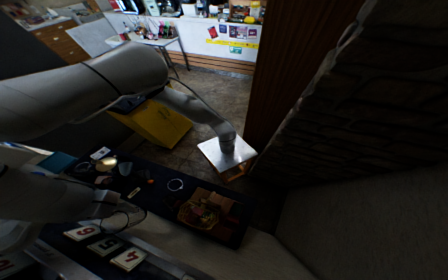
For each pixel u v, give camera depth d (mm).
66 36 2956
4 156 483
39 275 198
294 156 711
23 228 188
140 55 232
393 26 204
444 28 185
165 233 507
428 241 363
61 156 705
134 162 835
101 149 895
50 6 2889
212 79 2933
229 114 2323
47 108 156
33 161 820
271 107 1052
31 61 883
